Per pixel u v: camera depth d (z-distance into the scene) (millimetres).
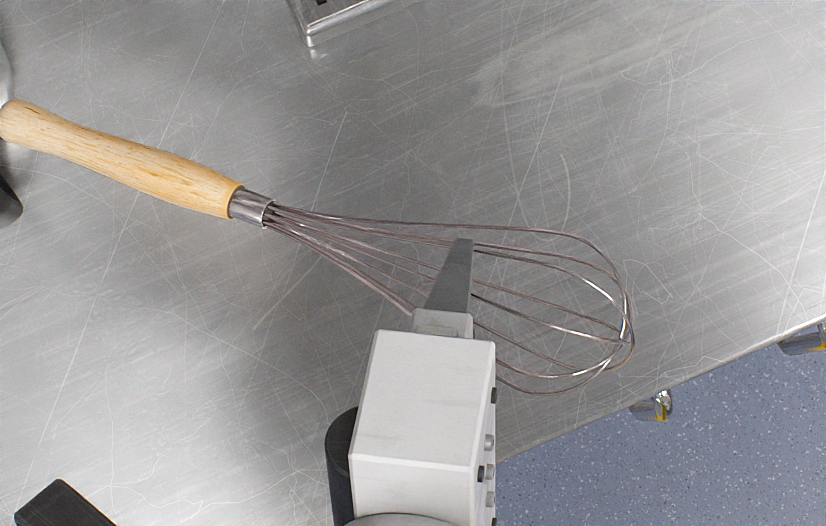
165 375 1004
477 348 694
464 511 681
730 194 1012
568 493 1894
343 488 707
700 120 1015
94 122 1015
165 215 1011
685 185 1013
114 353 1005
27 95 1016
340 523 730
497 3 1020
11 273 1008
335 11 983
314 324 1006
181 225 1010
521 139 1014
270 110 1015
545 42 1019
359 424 674
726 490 1895
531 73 1017
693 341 1006
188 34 1018
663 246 1010
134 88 1016
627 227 1011
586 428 1899
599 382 1004
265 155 1013
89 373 1004
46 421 1002
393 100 1016
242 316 1007
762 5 1020
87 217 1011
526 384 1004
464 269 747
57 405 1003
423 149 1014
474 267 1009
